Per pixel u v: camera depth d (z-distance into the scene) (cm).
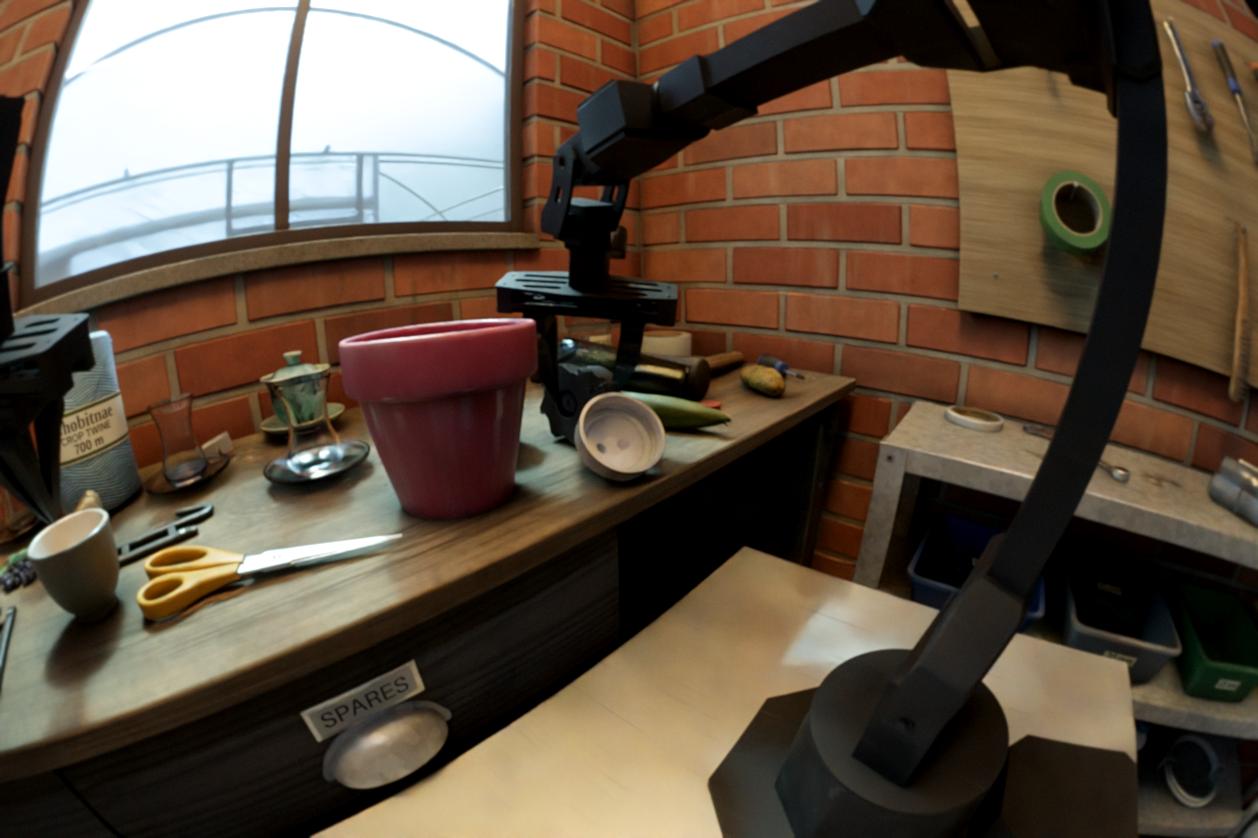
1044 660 28.5
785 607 42.4
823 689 22.9
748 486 99.6
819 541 90.7
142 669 13.4
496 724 81.5
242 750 17.0
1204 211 22.5
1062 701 23.5
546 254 84.9
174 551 22.0
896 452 49.6
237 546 25.9
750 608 42.7
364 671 23.1
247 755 17.2
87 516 17.0
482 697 30.4
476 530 29.9
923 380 69.2
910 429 54.9
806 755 20.2
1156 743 32.4
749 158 79.2
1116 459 41.1
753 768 25.1
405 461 28.8
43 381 8.8
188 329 43.1
